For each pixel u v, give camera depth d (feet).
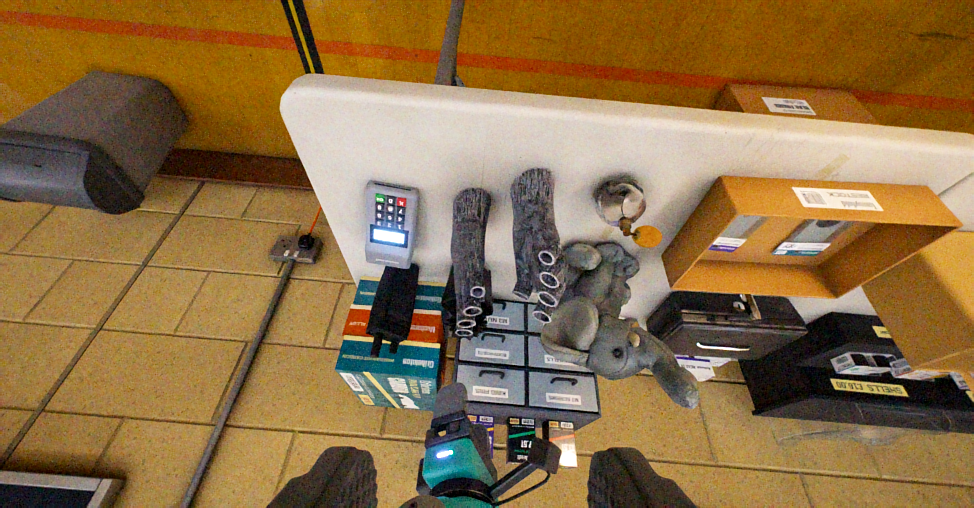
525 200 1.619
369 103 1.465
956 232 1.825
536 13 3.350
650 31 3.410
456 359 2.458
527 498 2.952
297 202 4.624
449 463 1.184
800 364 2.780
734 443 3.281
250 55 3.852
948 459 3.309
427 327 2.401
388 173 1.773
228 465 2.962
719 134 1.476
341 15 3.473
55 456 2.930
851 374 2.793
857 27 3.272
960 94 3.698
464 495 1.153
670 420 3.364
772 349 2.523
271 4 3.434
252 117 4.494
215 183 4.729
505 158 1.649
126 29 3.712
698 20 3.310
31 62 4.084
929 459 3.299
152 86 4.090
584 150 1.585
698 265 2.124
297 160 4.970
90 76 4.028
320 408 3.248
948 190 1.646
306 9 3.450
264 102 4.309
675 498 0.244
